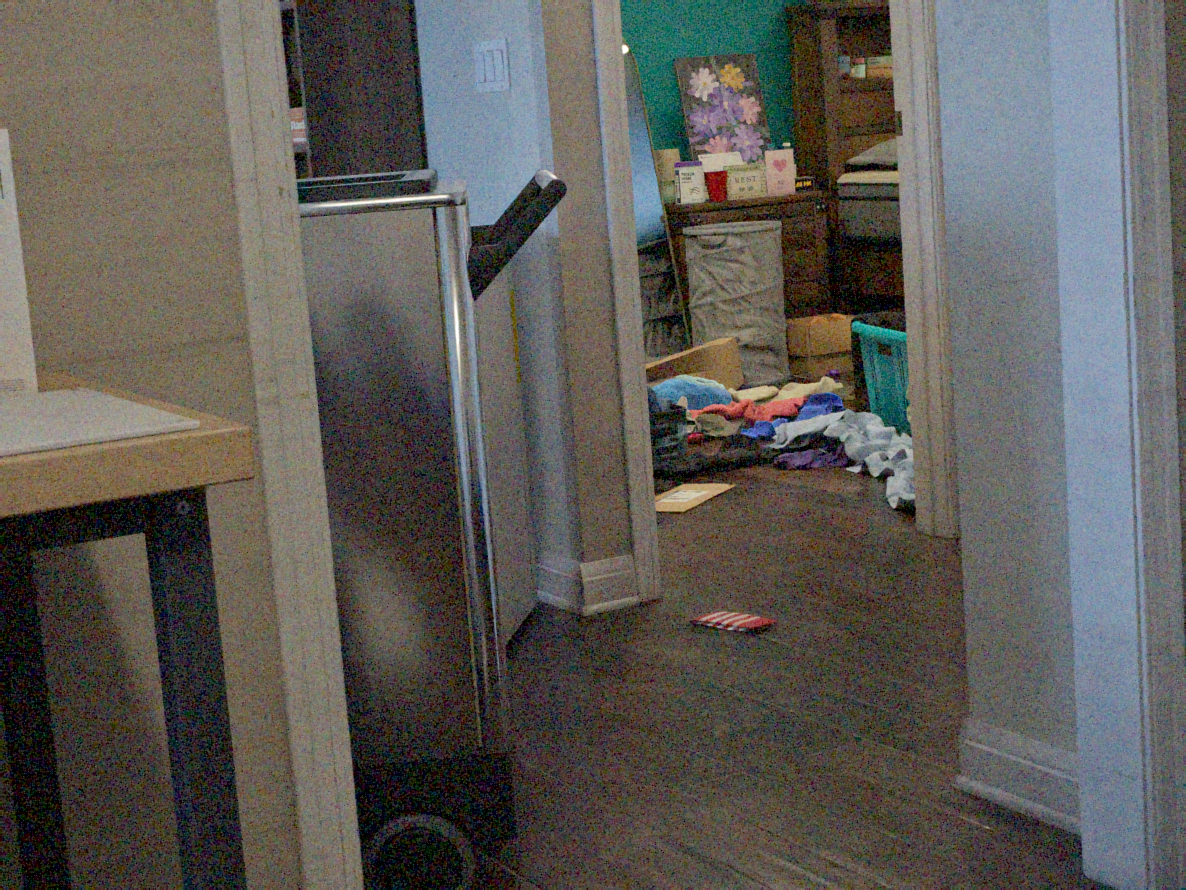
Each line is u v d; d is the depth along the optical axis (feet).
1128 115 8.723
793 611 14.891
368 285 9.178
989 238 10.228
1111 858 9.432
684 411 21.408
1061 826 10.241
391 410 9.266
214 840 4.972
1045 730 10.378
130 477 4.682
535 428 15.650
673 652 14.033
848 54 29.808
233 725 7.122
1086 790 9.516
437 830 9.576
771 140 29.445
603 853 10.373
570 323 15.020
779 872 9.945
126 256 6.786
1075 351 9.173
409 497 9.328
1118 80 8.723
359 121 16.301
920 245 16.645
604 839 10.569
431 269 9.183
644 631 14.646
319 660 7.212
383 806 9.537
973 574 10.702
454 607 9.414
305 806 7.222
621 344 15.179
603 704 12.943
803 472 20.246
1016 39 9.859
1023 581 10.366
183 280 6.885
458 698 9.478
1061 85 9.016
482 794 9.554
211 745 4.944
